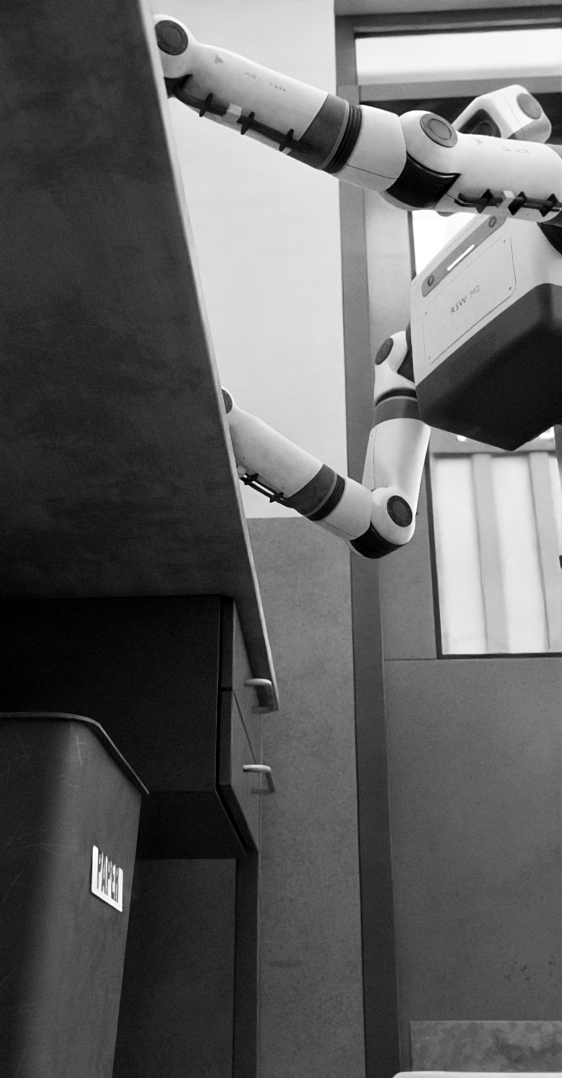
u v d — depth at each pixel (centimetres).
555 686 219.1
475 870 204.7
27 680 145.6
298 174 264.5
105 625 148.3
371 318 260.7
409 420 164.3
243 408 236.6
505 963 197.5
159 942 190.3
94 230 84.3
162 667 145.2
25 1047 84.1
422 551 233.6
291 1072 180.2
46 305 92.6
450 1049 191.8
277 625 214.4
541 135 163.8
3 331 95.9
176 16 291.1
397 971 198.0
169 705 142.9
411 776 213.0
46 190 80.5
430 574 231.3
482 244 152.8
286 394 237.5
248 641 165.7
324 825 197.2
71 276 89.2
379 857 194.4
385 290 264.0
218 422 109.4
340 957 187.4
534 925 199.9
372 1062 180.3
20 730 93.6
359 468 228.7
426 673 221.9
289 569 219.4
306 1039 182.2
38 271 88.7
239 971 175.2
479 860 205.5
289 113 113.0
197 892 193.5
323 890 192.3
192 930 190.8
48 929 87.8
